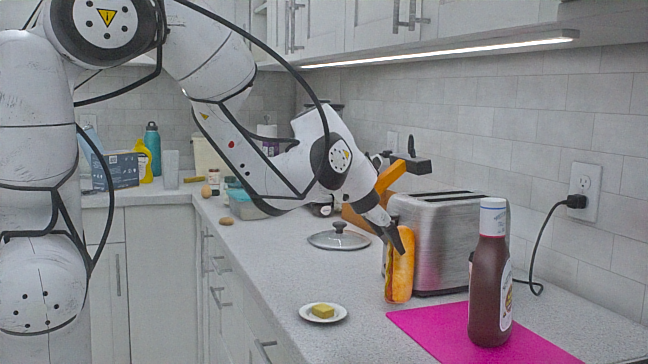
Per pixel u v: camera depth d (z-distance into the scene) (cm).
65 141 63.9
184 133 264.0
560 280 114.4
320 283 113.8
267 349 118.1
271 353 114.9
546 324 95.9
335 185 84.9
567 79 110.3
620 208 99.8
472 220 108.2
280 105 279.4
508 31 83.5
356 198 95.6
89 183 224.5
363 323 94.6
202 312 217.9
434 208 104.7
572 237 110.8
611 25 68.7
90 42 58.2
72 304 59.6
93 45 58.4
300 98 272.8
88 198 194.8
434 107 157.4
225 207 184.8
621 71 98.4
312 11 161.5
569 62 109.6
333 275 118.9
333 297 106.2
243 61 73.6
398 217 108.0
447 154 152.1
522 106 123.0
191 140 253.2
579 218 108.3
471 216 107.9
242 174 87.7
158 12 64.4
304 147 84.9
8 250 62.5
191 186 223.0
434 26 98.6
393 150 181.1
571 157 110.2
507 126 128.0
